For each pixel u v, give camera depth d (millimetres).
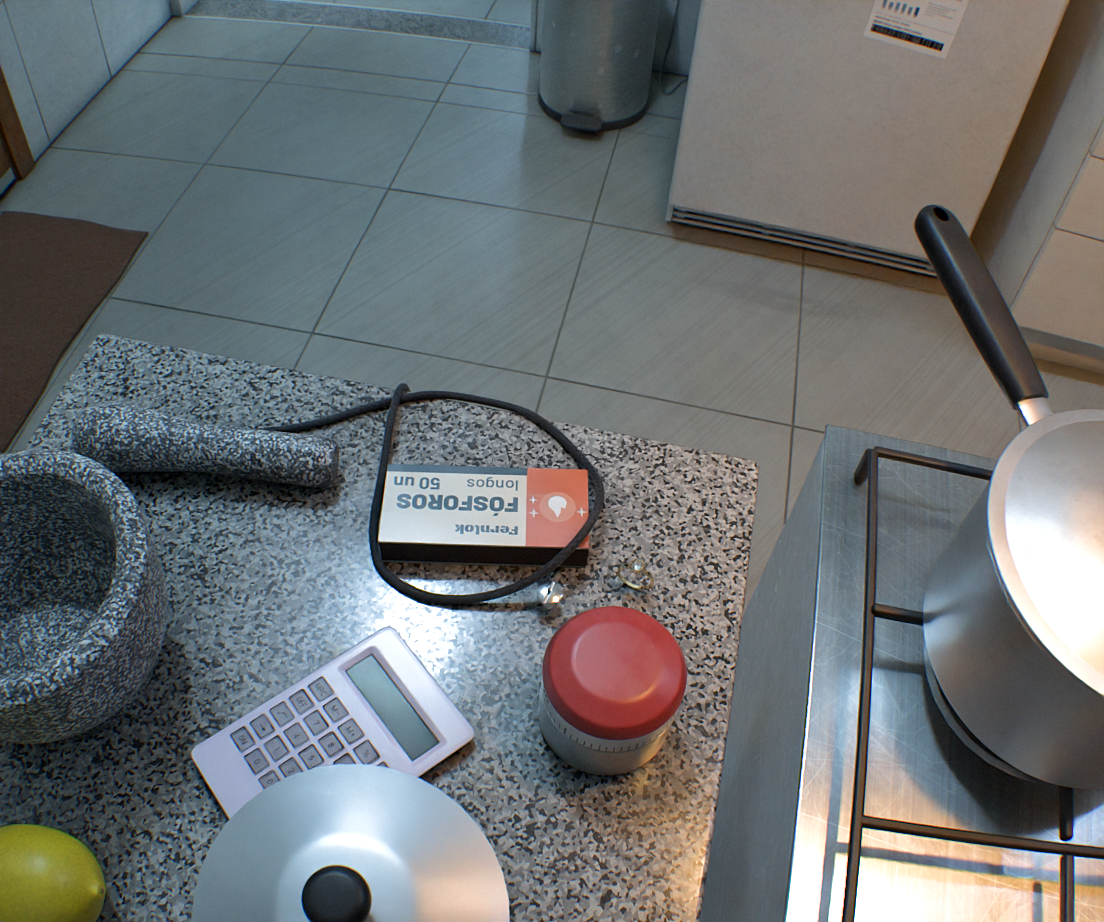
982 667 442
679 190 1849
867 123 1636
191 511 504
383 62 2362
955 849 468
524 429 549
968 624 449
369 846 252
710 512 522
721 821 706
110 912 377
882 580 566
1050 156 1592
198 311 1803
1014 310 1701
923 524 591
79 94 2185
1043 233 1587
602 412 1702
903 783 490
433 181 2067
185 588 477
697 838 416
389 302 1838
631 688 393
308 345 1762
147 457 494
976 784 490
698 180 1821
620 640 406
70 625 433
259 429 534
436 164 2105
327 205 2005
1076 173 1463
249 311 1808
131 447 491
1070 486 431
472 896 249
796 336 1842
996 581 422
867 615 514
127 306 1805
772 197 1813
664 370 1769
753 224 1997
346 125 2186
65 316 1773
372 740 427
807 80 1597
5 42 1852
